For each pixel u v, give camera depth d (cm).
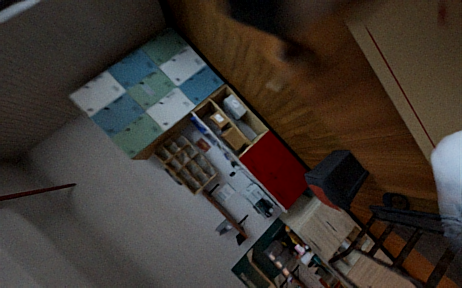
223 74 223.7
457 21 12.9
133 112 199.9
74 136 233.4
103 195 232.0
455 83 15.4
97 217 228.2
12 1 120.0
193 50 219.2
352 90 27.5
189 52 218.1
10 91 156.0
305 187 220.3
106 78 198.8
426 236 104.6
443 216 85.8
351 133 34.6
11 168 208.3
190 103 211.8
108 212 230.9
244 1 14.5
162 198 243.7
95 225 226.9
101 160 235.8
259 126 235.4
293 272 261.8
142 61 207.4
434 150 21.1
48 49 151.6
